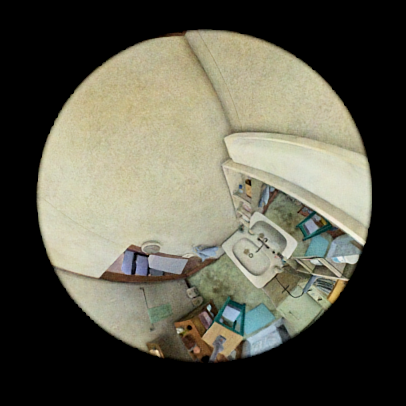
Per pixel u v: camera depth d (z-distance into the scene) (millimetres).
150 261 1165
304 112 60
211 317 510
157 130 193
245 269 667
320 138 64
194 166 326
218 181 434
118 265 1040
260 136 188
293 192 147
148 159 225
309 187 101
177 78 108
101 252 216
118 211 230
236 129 289
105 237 219
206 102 203
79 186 101
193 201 412
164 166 266
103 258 231
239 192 511
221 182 448
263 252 723
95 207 163
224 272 1229
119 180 196
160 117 174
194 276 1359
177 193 346
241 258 868
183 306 672
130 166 201
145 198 279
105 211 195
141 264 1312
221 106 233
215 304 804
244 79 91
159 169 262
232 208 655
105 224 207
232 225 851
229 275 1151
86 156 92
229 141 298
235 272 1149
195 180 361
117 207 223
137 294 435
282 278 520
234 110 216
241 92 136
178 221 424
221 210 582
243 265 748
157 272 1491
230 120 271
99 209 176
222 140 325
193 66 89
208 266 1429
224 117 267
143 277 680
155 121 174
